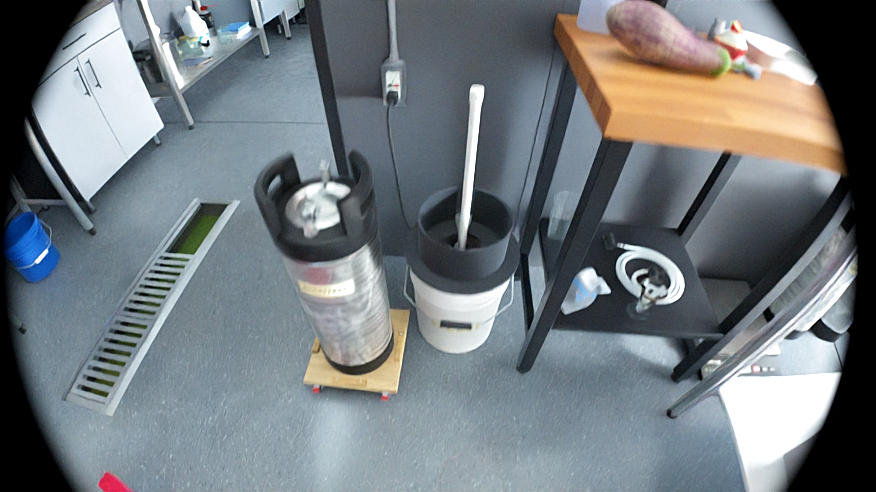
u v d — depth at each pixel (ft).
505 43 2.895
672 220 4.028
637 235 3.852
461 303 3.224
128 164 6.571
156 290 4.533
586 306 3.245
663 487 3.064
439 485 3.146
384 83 3.091
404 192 4.142
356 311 2.792
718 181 3.289
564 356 3.987
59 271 4.753
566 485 3.125
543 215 4.186
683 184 3.664
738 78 1.970
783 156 1.614
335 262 2.338
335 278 2.449
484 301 3.241
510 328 4.224
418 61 3.076
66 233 5.296
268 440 3.379
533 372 3.865
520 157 3.666
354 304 2.722
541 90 3.149
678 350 4.006
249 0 9.013
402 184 4.062
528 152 3.615
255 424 3.477
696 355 3.395
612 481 3.129
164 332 4.143
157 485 3.033
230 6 9.138
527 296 3.885
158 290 4.534
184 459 3.214
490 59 3.004
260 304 4.435
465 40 2.912
